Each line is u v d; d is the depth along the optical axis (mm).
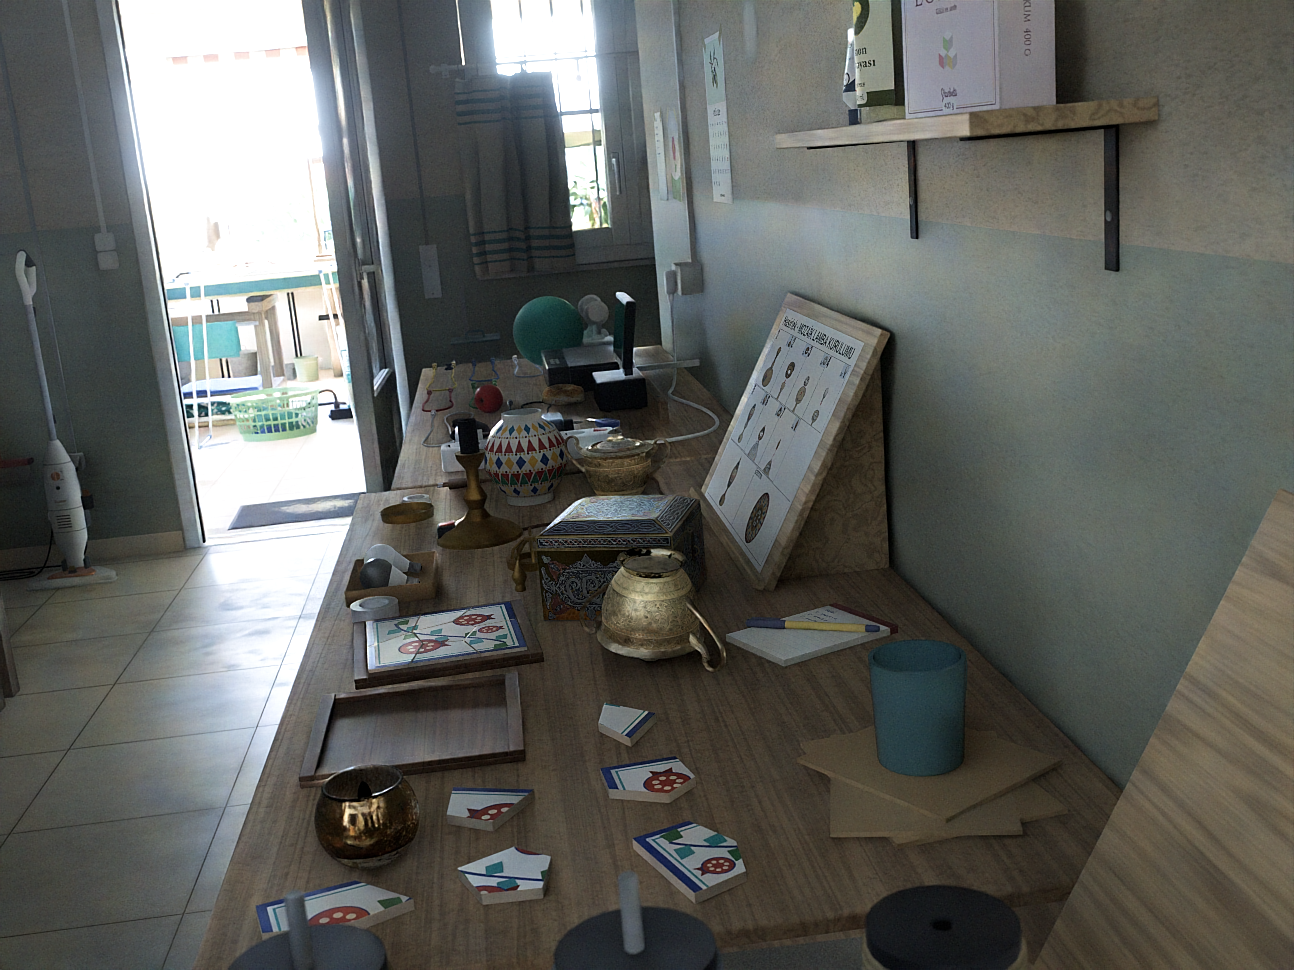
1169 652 1011
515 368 3629
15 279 5307
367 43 5260
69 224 5285
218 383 8656
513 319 5551
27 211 5258
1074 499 1152
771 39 2094
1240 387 875
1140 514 1033
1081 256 1087
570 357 3294
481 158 5285
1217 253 885
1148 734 1060
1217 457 912
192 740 3653
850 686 1356
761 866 1032
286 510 6094
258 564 5300
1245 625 794
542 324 3533
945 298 1423
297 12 10057
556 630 1590
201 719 3793
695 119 2883
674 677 1418
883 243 1623
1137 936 782
